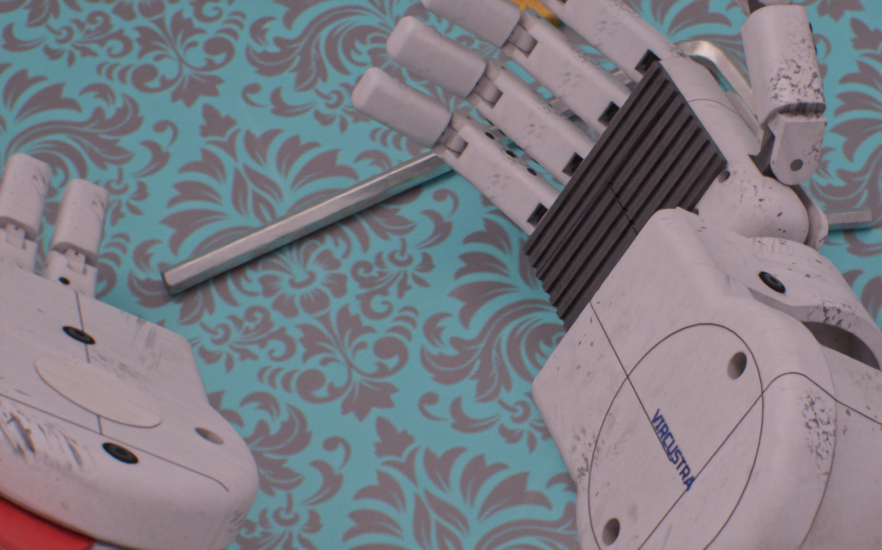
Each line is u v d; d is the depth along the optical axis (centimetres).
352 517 77.9
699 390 61.8
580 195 76.4
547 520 77.7
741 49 88.7
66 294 60.6
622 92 78.1
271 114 87.4
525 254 77.7
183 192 85.4
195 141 86.7
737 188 71.0
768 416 59.3
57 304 59.6
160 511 52.5
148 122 87.3
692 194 72.1
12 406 52.0
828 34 89.1
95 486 51.7
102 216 79.2
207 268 82.7
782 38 71.0
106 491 51.8
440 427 79.8
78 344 57.7
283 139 86.7
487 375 80.9
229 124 87.2
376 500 78.2
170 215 84.9
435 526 77.6
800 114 70.8
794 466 58.7
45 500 51.7
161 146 86.6
